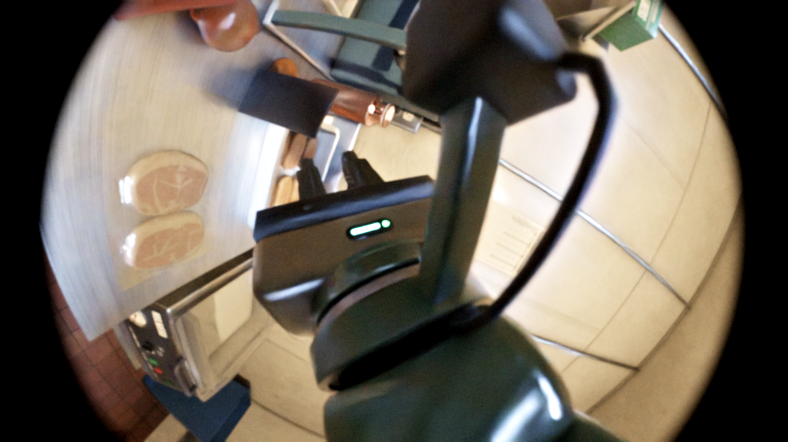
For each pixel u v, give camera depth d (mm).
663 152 467
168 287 267
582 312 715
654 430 428
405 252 63
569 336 758
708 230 469
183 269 297
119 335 331
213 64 199
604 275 655
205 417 830
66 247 87
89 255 118
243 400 1298
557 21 420
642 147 491
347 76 436
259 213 86
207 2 85
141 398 718
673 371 517
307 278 63
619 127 497
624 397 731
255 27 173
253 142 365
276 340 1028
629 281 639
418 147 647
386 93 443
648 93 421
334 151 663
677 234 530
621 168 535
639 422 540
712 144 363
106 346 508
